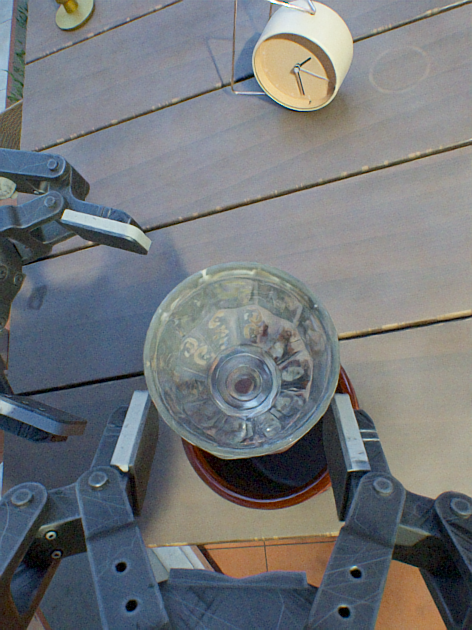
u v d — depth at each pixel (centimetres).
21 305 61.9
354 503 12.2
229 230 54.8
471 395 42.1
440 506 12.1
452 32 52.7
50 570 12.8
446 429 42.0
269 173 55.3
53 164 22.2
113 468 13.2
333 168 52.7
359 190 51.0
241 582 10.5
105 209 21.8
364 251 48.9
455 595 12.0
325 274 49.6
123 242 21.7
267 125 57.2
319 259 50.3
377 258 48.3
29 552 12.4
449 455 41.3
